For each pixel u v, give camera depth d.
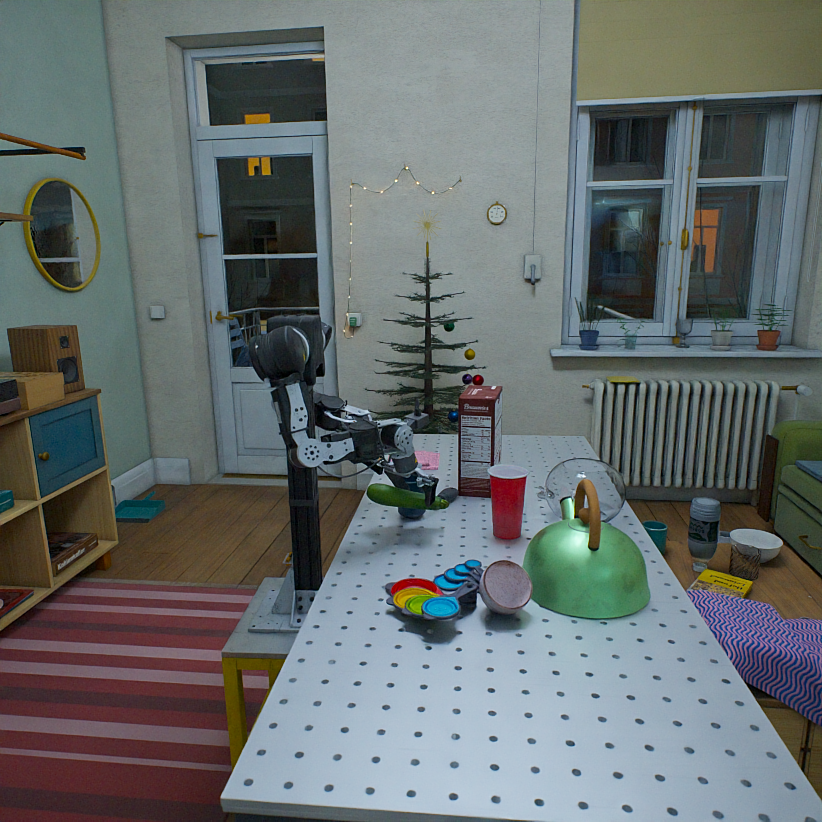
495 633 1.112
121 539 3.244
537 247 3.468
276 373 1.316
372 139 3.453
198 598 2.639
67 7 3.203
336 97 3.429
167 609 2.557
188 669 2.172
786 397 3.474
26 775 1.725
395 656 1.051
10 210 2.847
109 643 2.330
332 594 1.253
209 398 4.095
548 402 3.652
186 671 2.161
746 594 1.783
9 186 2.839
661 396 3.398
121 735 1.869
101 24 3.480
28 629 2.429
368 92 3.402
